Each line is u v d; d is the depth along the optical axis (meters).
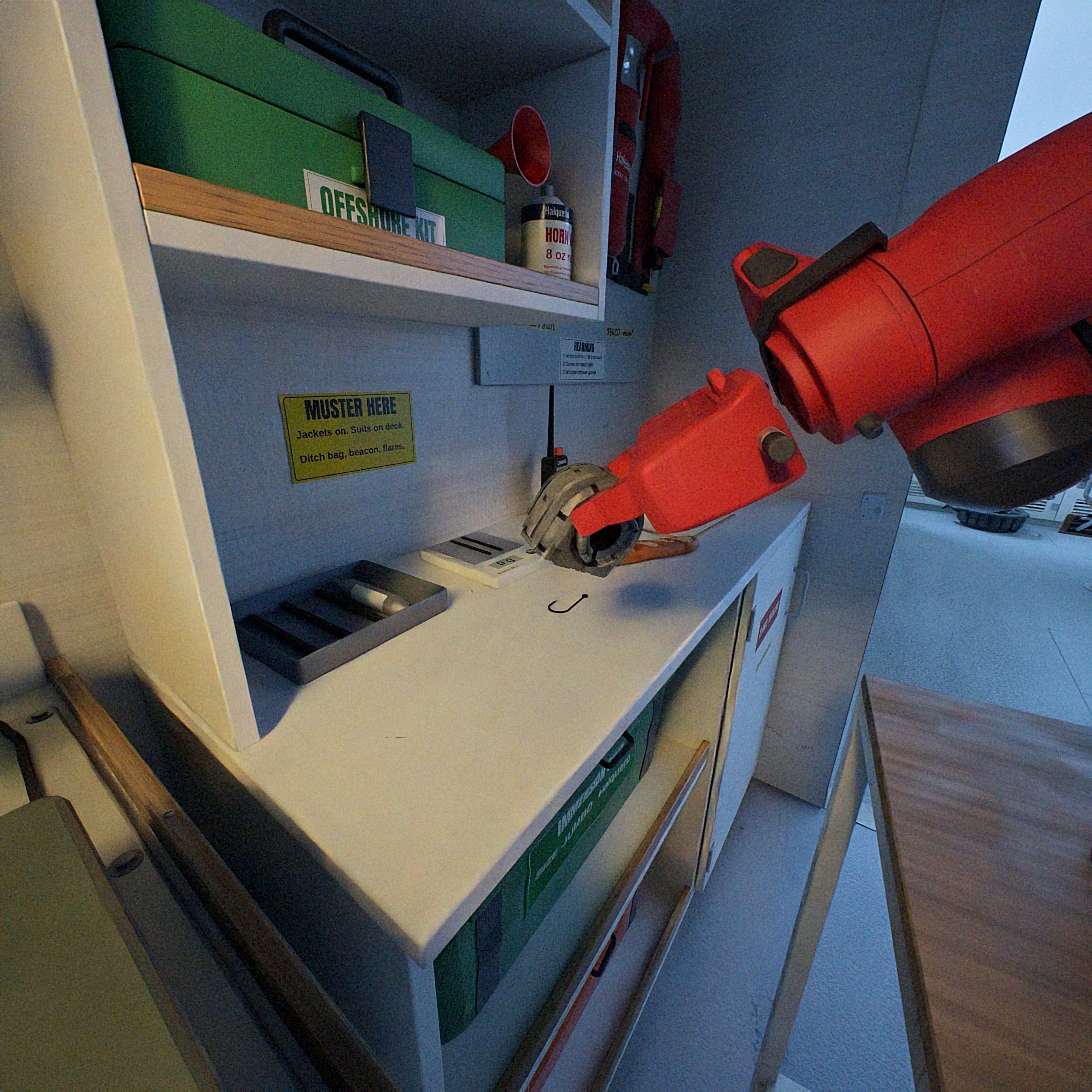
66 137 0.265
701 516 0.224
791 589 1.234
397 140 0.395
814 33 0.996
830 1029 0.940
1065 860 0.340
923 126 0.939
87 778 0.349
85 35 0.243
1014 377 0.278
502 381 0.880
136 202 0.270
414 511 0.796
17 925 0.177
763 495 0.219
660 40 0.971
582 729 0.416
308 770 0.369
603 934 0.632
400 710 0.435
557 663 0.509
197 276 0.378
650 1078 0.871
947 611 2.615
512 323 0.728
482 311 0.580
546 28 0.538
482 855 0.307
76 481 0.459
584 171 0.622
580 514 0.288
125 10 0.268
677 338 1.312
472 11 0.514
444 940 0.276
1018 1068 0.237
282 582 0.642
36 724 0.400
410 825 0.326
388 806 0.340
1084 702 1.900
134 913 0.264
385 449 0.725
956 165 0.927
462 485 0.873
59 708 0.431
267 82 0.327
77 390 0.380
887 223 1.006
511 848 0.318
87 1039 0.147
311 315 0.600
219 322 0.525
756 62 1.062
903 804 0.382
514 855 0.323
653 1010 0.964
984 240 0.218
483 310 0.570
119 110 0.258
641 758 0.849
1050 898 0.315
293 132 0.345
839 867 0.604
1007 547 3.611
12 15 0.265
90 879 0.193
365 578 0.695
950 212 0.229
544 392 1.008
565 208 0.603
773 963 1.044
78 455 0.432
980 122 0.895
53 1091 0.137
